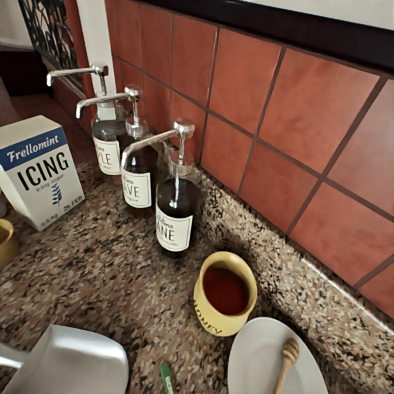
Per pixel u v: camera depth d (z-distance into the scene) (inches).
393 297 8.88
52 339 10.49
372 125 7.31
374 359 10.07
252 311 13.82
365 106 7.26
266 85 9.56
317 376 11.36
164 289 13.79
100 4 18.10
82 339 10.58
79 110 10.66
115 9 16.06
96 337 10.58
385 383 10.11
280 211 11.58
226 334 11.00
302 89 8.52
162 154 17.91
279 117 9.66
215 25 10.34
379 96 6.90
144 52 15.36
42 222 14.96
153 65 15.14
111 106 16.44
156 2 12.18
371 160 7.69
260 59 9.32
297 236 11.36
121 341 11.31
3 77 97.63
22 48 100.84
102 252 14.87
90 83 25.83
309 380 11.28
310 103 8.49
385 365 9.76
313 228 10.47
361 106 7.34
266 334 12.56
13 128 12.57
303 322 12.74
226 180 13.90
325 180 9.17
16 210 14.73
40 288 12.44
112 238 15.85
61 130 13.99
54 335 10.52
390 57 6.15
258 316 13.66
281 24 7.90
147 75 16.14
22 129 12.67
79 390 9.46
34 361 9.65
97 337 10.58
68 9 21.21
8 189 12.89
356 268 9.60
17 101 100.61
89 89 26.11
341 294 10.09
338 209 9.22
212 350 11.80
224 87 11.29
